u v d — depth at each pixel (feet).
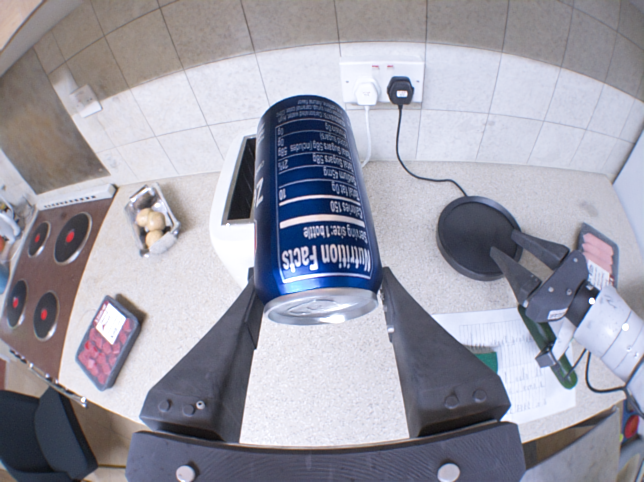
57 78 1.415
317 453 0.214
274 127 0.511
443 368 0.297
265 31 1.415
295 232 0.401
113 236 2.191
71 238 2.280
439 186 2.042
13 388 3.993
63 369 1.556
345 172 0.464
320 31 1.416
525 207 1.861
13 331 1.781
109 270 2.004
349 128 0.553
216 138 2.118
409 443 0.214
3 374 4.191
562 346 0.976
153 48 1.428
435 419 0.244
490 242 1.702
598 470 1.038
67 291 1.971
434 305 1.603
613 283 1.290
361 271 0.398
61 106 1.646
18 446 1.580
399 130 1.809
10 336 1.748
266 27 1.393
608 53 1.004
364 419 1.327
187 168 2.392
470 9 1.164
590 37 0.987
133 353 1.623
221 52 1.519
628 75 1.041
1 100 1.316
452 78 1.585
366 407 1.360
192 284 1.856
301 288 0.381
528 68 1.384
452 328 1.513
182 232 2.100
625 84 1.123
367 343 1.544
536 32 1.149
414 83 1.559
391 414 1.322
